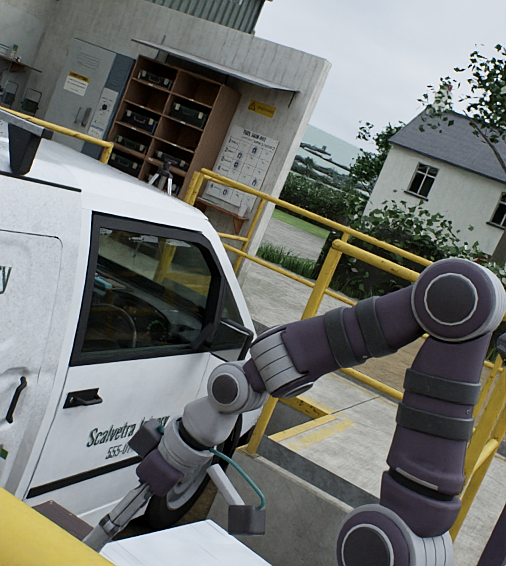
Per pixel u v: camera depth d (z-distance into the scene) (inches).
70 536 13.07
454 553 144.00
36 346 101.08
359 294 725.07
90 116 347.56
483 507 177.25
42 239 98.54
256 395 25.23
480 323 21.61
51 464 113.04
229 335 140.56
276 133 333.09
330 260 147.19
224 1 500.98
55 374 106.48
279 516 148.40
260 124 336.20
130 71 341.84
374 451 186.78
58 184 101.18
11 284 95.04
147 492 28.61
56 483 116.02
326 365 23.93
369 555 22.04
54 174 101.67
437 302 21.90
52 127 205.99
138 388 126.81
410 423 22.40
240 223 335.66
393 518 22.24
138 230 118.06
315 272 742.12
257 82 308.75
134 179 130.70
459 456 22.20
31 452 107.87
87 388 113.79
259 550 149.79
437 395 22.12
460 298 21.63
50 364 104.82
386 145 1924.03
